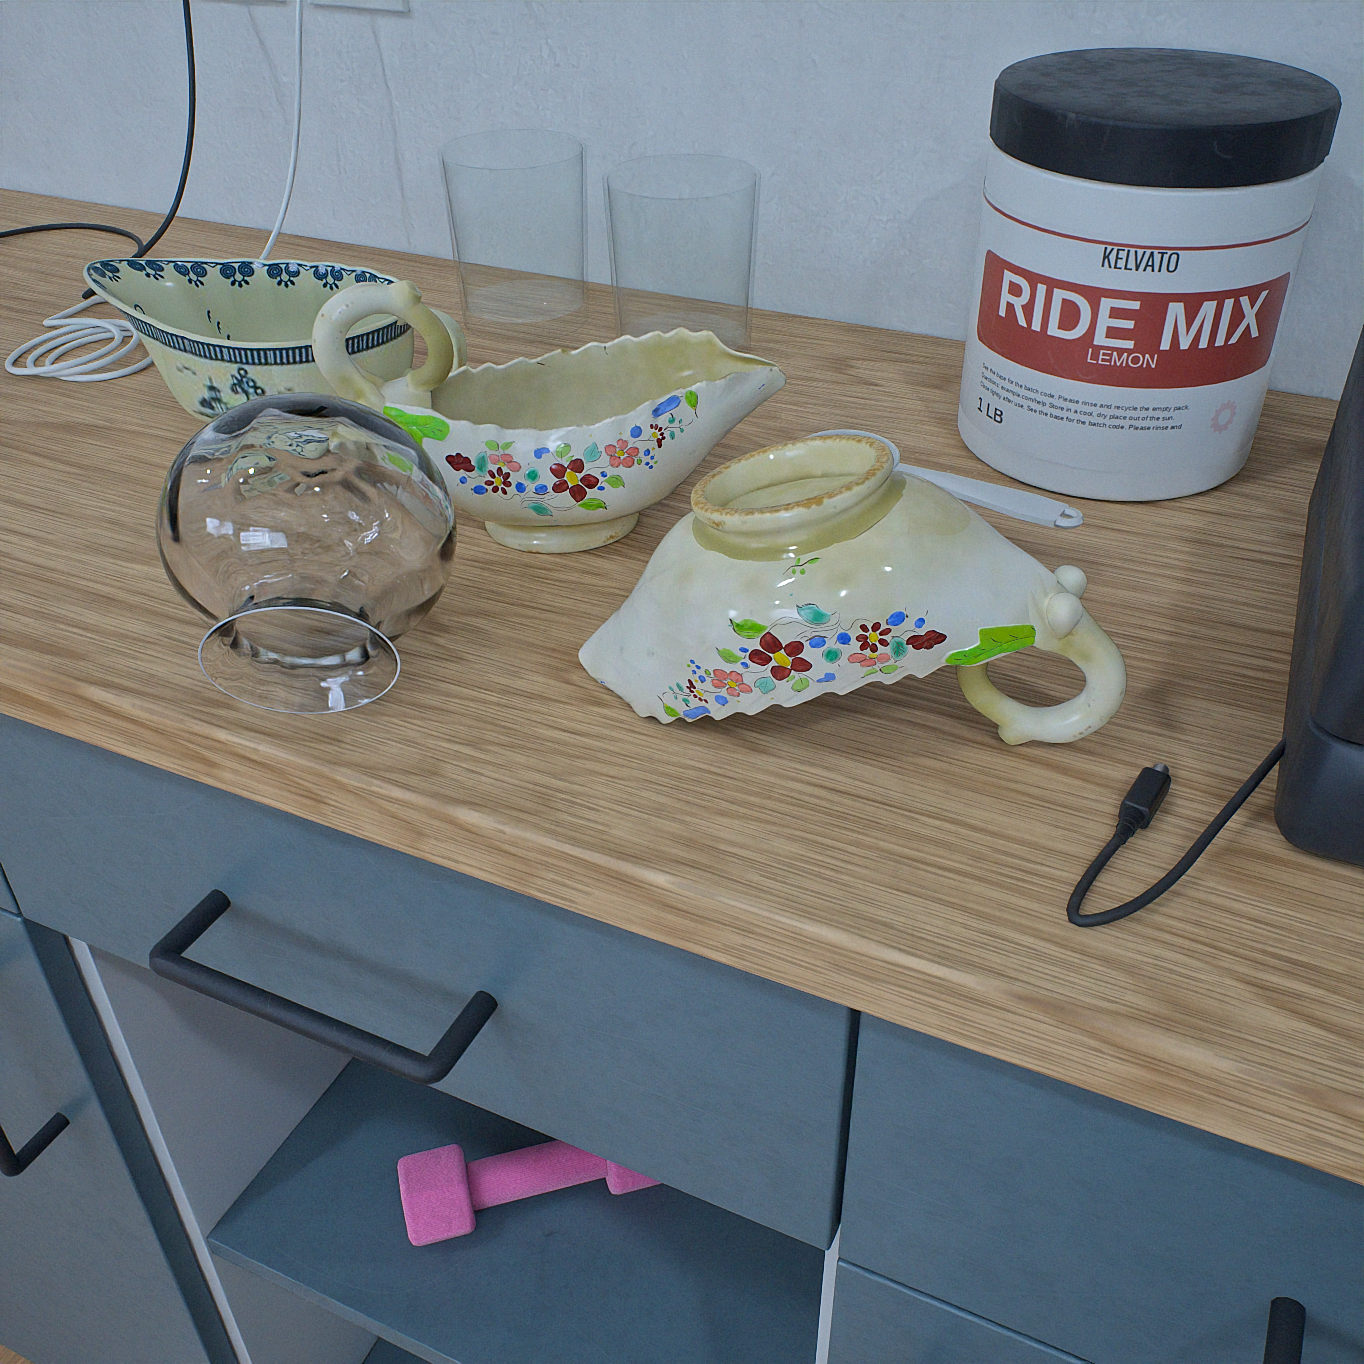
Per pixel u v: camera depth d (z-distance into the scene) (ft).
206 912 1.791
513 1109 1.797
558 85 2.543
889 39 2.245
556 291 2.686
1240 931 1.290
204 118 2.942
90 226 3.029
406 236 2.880
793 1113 1.532
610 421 1.719
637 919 1.410
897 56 2.254
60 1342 3.386
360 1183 2.846
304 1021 1.640
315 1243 2.737
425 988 1.727
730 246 2.570
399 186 2.819
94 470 2.091
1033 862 1.370
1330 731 1.268
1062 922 1.303
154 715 1.597
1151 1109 1.235
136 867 1.883
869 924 1.304
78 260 2.872
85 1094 2.420
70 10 2.940
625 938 1.490
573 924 1.518
